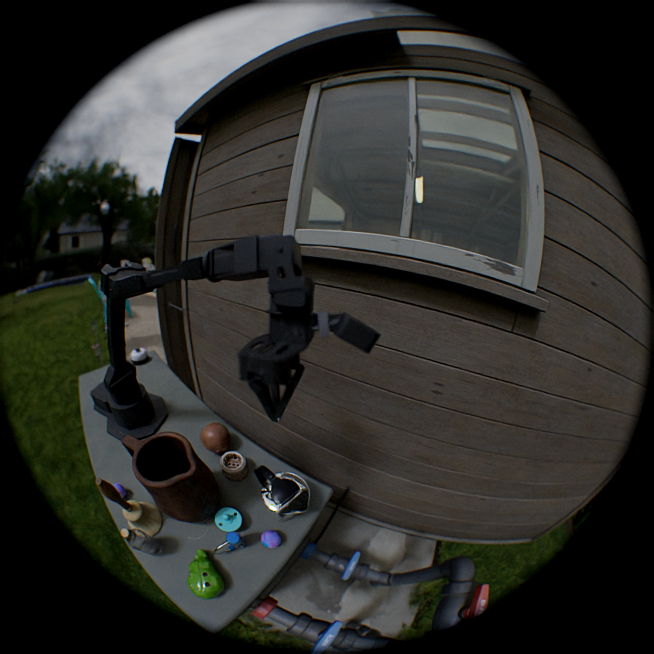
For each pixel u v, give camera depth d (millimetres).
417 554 440
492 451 365
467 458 409
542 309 242
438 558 386
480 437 382
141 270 265
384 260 391
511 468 332
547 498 225
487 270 299
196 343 937
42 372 619
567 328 227
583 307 191
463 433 406
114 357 279
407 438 493
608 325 137
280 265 192
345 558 370
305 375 609
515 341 310
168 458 229
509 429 335
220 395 940
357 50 213
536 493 263
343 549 515
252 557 159
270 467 362
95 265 8850
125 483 185
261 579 121
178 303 1023
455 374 396
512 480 330
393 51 176
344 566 331
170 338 1033
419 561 398
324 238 448
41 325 1199
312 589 303
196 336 918
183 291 874
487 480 377
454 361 393
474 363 370
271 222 537
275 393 252
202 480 199
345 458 626
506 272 278
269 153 480
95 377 409
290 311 210
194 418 442
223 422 460
